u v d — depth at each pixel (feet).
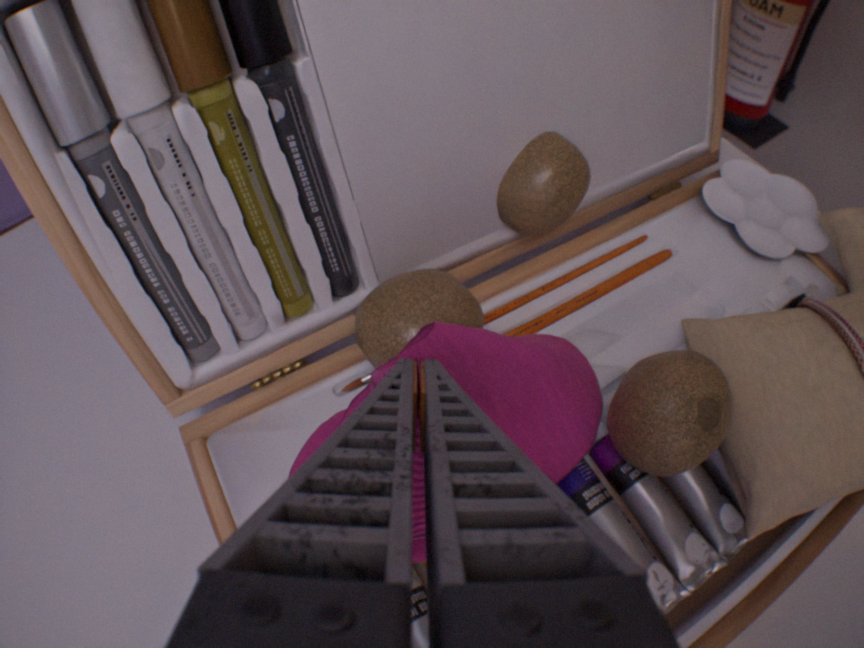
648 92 0.779
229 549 0.190
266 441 0.673
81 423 0.772
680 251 0.837
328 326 0.730
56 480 0.713
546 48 0.654
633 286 0.798
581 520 0.222
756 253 0.831
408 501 0.238
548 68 0.672
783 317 0.636
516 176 0.719
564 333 0.756
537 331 0.766
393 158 0.642
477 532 0.215
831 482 0.499
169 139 0.509
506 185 0.730
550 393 0.632
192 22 0.451
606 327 0.773
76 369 0.834
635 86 0.759
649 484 0.617
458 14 0.575
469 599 0.171
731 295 0.781
